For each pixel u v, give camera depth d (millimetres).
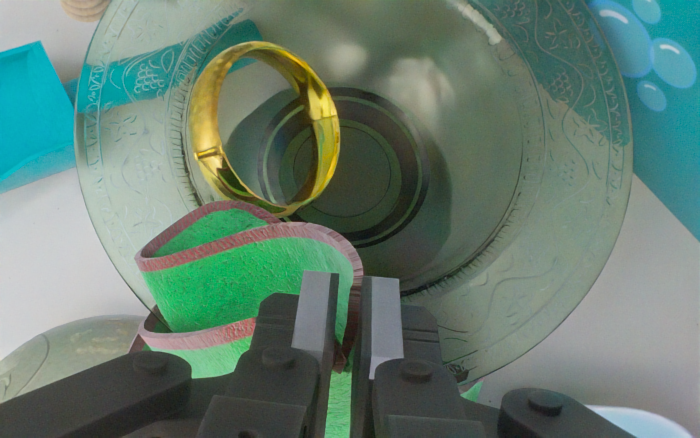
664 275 400
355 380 178
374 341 168
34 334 378
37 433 133
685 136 367
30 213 388
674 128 369
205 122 320
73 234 388
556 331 392
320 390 166
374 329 172
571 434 143
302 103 369
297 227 276
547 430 143
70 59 403
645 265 400
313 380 152
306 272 193
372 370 164
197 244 318
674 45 340
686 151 372
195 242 318
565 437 142
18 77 383
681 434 354
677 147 375
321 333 169
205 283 295
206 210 322
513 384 386
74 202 390
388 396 149
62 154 361
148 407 145
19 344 377
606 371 390
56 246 386
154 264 296
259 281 295
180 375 150
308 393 148
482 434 131
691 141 366
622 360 391
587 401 387
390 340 169
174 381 149
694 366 393
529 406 148
